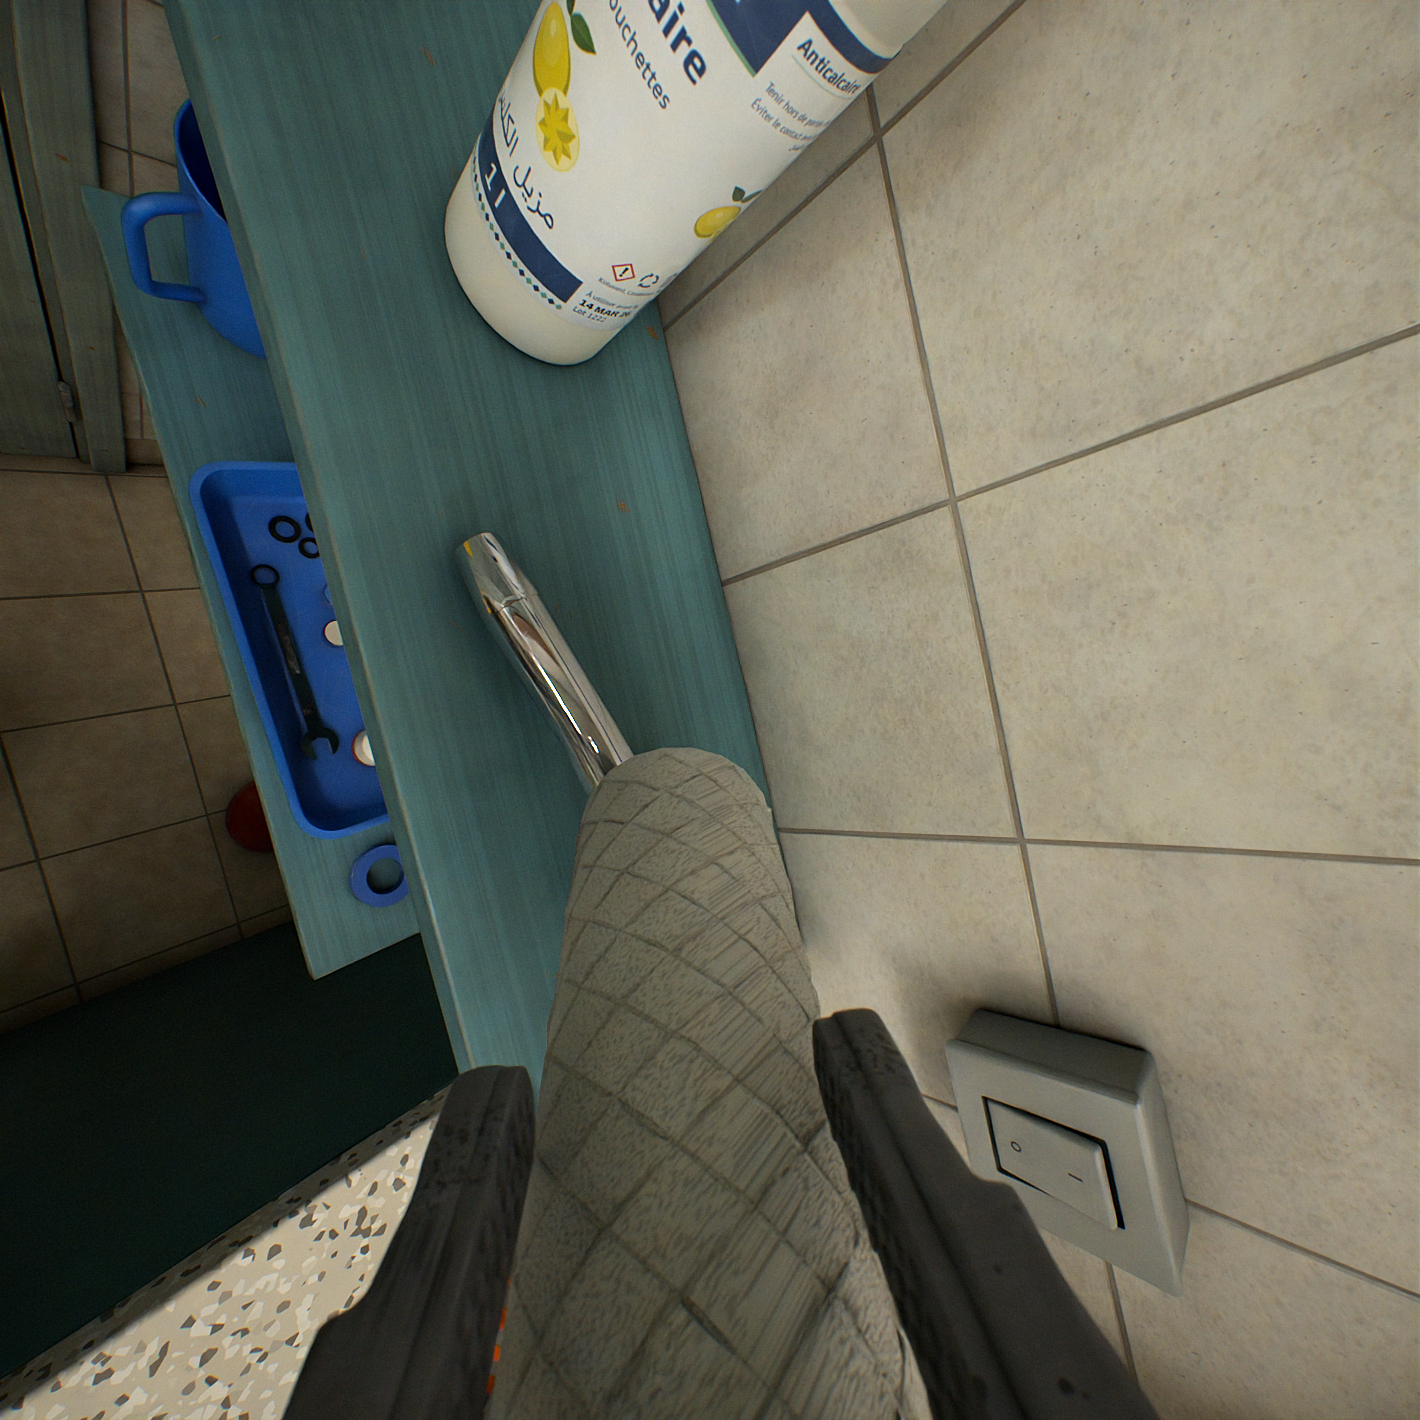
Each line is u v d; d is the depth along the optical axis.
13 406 0.857
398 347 0.247
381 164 0.250
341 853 0.541
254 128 0.221
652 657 0.319
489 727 0.256
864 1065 0.091
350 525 0.228
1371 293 0.169
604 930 0.135
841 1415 0.073
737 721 0.356
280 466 0.498
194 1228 0.410
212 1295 0.371
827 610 0.315
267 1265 0.388
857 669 0.310
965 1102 0.276
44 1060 0.763
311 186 0.232
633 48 0.177
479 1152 0.083
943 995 0.313
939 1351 0.062
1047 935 0.269
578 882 0.160
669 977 0.119
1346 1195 0.215
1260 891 0.213
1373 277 0.168
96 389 0.830
